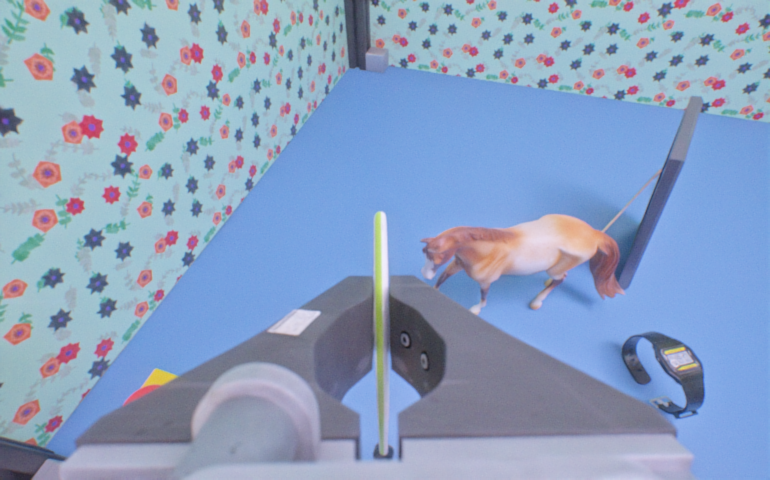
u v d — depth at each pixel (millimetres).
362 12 694
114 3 300
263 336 84
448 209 523
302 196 539
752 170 579
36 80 262
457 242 294
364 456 328
